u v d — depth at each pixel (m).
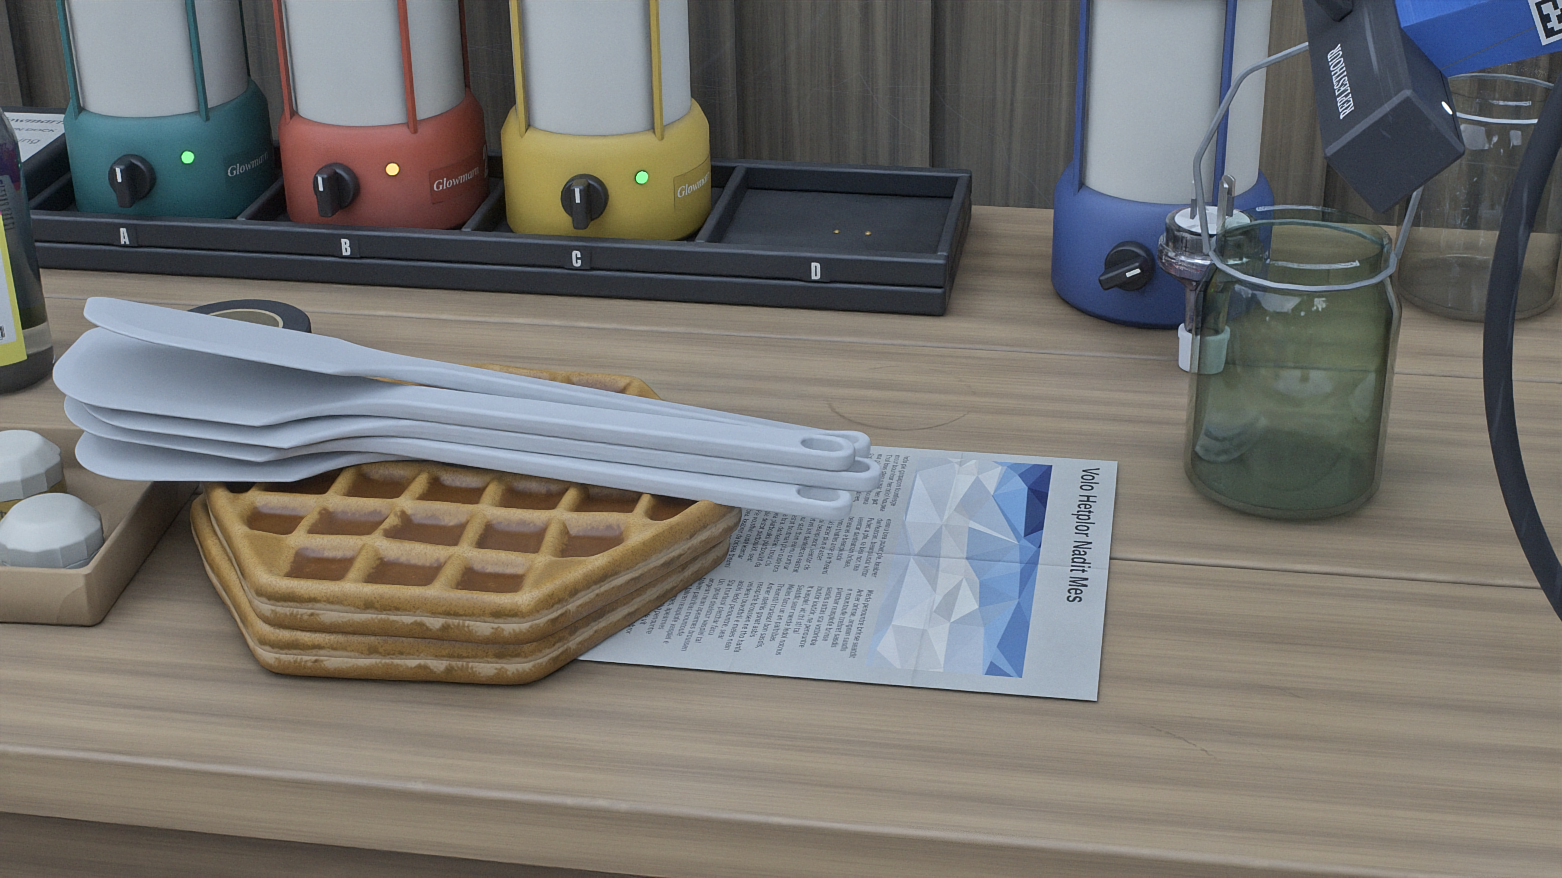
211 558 0.771
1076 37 1.120
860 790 0.673
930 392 0.920
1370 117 0.608
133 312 0.762
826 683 0.726
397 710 0.715
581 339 0.973
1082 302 0.984
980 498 0.835
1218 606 0.765
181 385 0.770
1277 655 0.737
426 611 0.707
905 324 0.983
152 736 0.703
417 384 0.856
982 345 0.963
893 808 0.664
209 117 1.040
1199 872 0.644
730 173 1.094
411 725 0.707
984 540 0.806
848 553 0.799
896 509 0.828
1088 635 0.747
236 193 1.061
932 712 0.710
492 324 0.989
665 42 0.996
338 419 0.771
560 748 0.695
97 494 0.844
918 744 0.694
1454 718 0.702
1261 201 0.968
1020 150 1.154
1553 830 0.649
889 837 0.657
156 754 0.694
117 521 0.825
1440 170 0.612
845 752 0.691
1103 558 0.793
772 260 0.990
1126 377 0.931
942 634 0.749
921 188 1.081
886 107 1.153
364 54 1.002
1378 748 0.688
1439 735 0.694
